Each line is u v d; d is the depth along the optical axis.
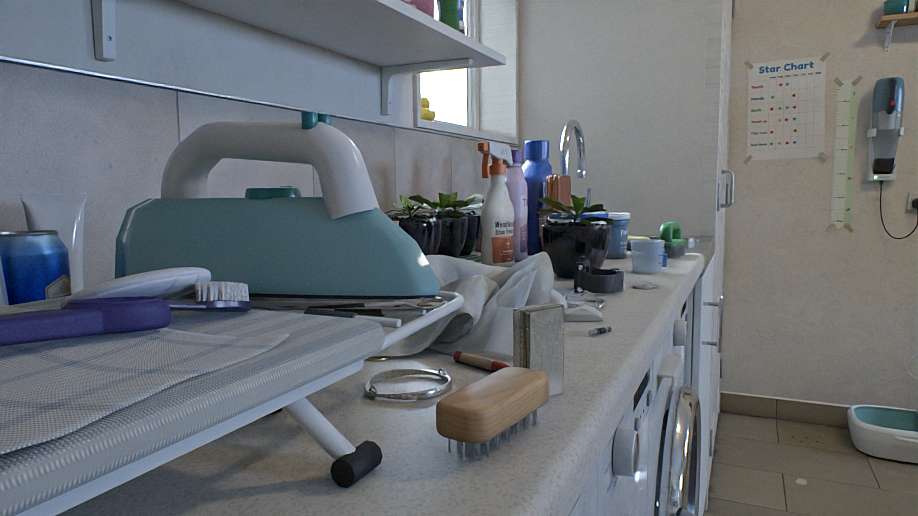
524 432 0.405
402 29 1.061
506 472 0.348
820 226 2.735
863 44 2.606
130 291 0.334
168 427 0.217
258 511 0.309
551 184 1.346
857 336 2.718
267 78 1.064
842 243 2.707
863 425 2.463
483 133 1.902
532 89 2.173
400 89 1.468
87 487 0.201
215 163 0.508
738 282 2.895
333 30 1.062
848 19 2.620
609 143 2.082
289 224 0.446
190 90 0.904
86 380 0.248
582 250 1.046
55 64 0.740
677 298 0.925
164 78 0.878
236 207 0.461
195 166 0.501
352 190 0.437
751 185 2.833
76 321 0.300
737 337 2.920
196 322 0.358
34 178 0.713
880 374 2.696
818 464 2.407
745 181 2.841
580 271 0.920
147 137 0.845
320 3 0.908
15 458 0.177
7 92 0.685
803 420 2.829
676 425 1.115
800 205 2.759
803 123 2.723
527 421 0.406
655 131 2.018
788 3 2.704
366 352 0.331
